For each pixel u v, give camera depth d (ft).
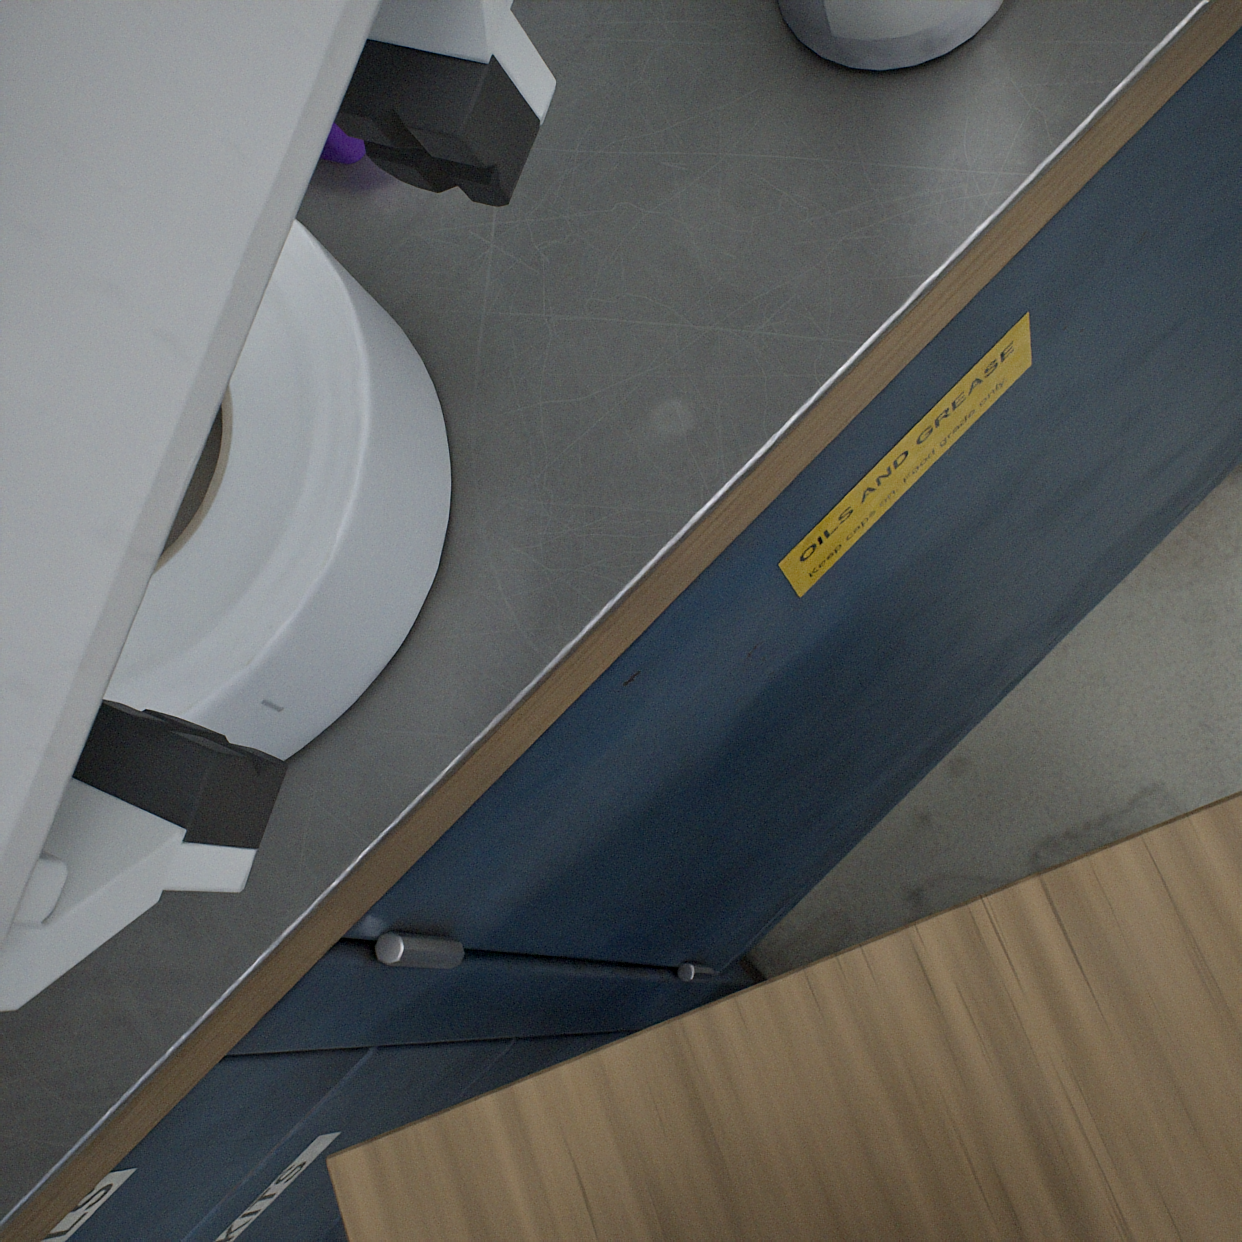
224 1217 2.187
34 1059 1.343
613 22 1.417
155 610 1.203
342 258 1.444
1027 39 1.294
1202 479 3.441
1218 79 1.730
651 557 1.284
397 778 1.305
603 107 1.399
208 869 0.510
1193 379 2.688
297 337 1.224
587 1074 1.813
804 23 1.299
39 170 0.315
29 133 0.310
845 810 3.275
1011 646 3.267
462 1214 1.818
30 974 0.435
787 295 1.304
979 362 1.841
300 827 1.320
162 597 1.204
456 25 0.503
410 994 2.006
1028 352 1.944
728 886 2.990
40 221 0.319
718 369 1.306
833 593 2.099
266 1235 2.422
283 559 1.180
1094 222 1.779
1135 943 1.674
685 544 1.336
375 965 1.832
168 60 0.337
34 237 0.319
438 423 1.343
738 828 2.699
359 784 1.314
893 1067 1.716
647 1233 1.752
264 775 0.525
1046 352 1.999
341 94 0.400
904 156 1.302
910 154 1.301
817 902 4.094
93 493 0.358
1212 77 1.713
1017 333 1.863
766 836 2.908
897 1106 1.706
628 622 1.373
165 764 0.500
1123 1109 1.639
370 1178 1.860
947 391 1.839
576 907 2.323
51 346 0.333
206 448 1.439
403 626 1.313
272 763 0.528
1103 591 3.597
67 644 0.367
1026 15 1.299
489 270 1.394
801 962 4.070
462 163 0.543
